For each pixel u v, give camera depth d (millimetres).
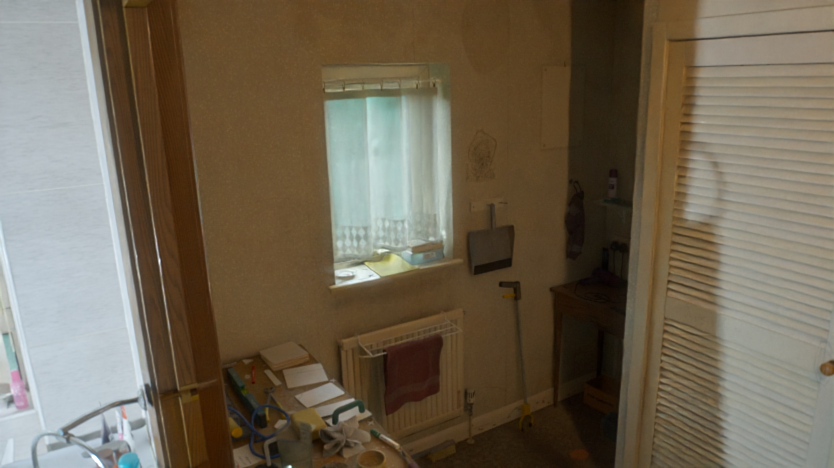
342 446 1709
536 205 3072
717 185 1960
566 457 2943
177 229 959
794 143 1729
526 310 3190
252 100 2210
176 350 986
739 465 2038
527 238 3086
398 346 2526
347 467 1655
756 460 1992
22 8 1407
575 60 3011
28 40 1427
